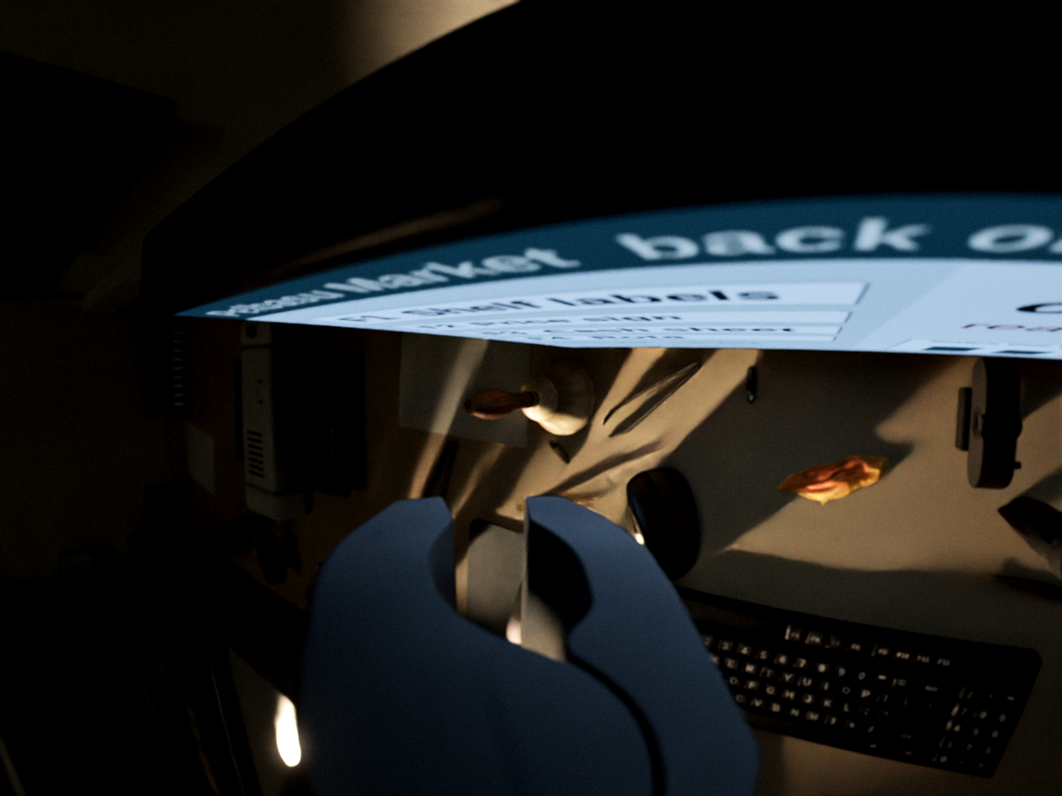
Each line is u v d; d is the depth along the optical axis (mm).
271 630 954
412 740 54
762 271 78
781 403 404
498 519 583
